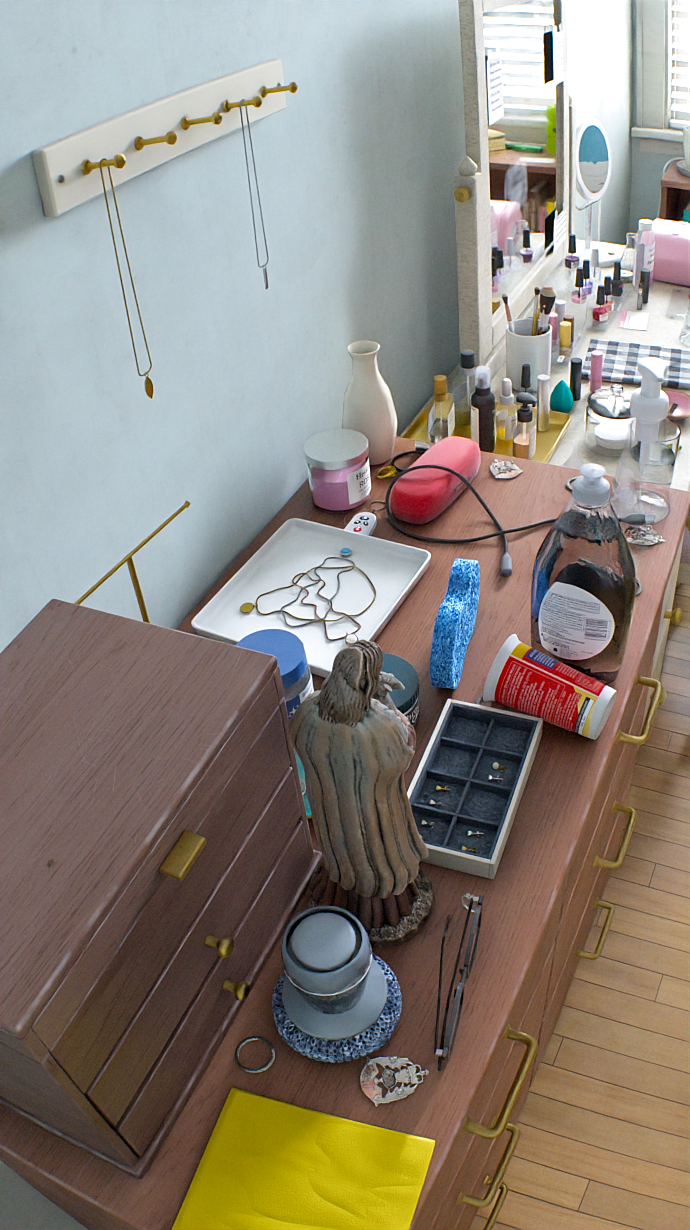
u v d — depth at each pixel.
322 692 0.609
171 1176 0.594
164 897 0.565
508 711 0.883
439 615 0.904
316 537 1.148
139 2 0.749
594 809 1.026
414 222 1.420
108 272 0.828
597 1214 1.246
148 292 0.888
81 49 0.707
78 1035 0.499
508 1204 1.279
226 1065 0.662
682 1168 1.284
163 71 0.811
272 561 1.119
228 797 0.620
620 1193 1.268
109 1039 0.532
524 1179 1.308
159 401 0.949
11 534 0.797
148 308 0.895
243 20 0.896
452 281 1.625
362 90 1.168
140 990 0.557
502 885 0.766
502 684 0.875
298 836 0.745
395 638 1.006
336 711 0.601
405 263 1.425
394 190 1.329
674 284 1.944
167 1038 0.599
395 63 1.233
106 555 0.928
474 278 1.448
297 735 0.636
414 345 1.531
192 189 0.906
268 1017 0.691
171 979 0.589
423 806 0.815
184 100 0.829
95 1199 0.580
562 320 1.722
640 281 1.844
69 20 0.682
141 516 0.967
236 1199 0.576
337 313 1.259
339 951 0.613
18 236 0.714
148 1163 0.596
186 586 1.076
